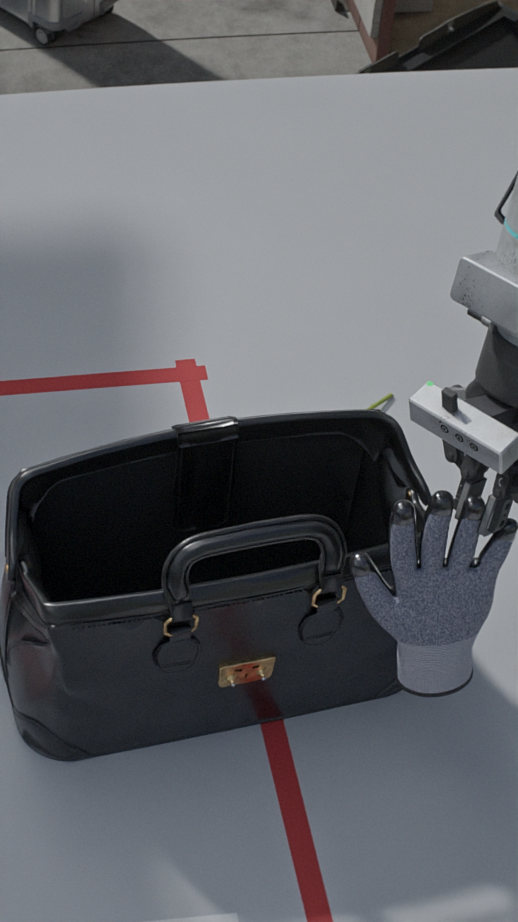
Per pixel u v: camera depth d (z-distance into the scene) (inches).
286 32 159.83
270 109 93.11
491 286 50.95
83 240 84.92
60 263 83.69
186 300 82.54
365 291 83.85
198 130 91.42
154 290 82.86
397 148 91.60
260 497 67.48
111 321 81.24
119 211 86.56
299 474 67.03
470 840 64.00
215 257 84.73
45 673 61.71
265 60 156.53
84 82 152.46
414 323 82.59
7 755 65.12
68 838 62.92
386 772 65.81
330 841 63.62
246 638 61.86
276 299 83.02
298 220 87.04
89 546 66.64
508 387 52.77
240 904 61.60
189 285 83.26
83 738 64.13
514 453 51.85
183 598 58.80
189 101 93.10
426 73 96.47
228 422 62.89
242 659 62.82
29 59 154.33
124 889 61.67
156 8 161.11
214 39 158.25
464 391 55.46
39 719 63.44
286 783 65.18
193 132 91.28
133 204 87.00
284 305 82.78
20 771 64.69
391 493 65.67
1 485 74.07
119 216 86.31
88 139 90.30
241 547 58.83
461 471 55.90
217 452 63.56
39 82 152.06
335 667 65.22
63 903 61.10
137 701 63.10
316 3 163.54
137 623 59.55
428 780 65.68
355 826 64.12
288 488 67.52
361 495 69.20
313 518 59.21
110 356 79.70
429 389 53.13
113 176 88.38
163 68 154.63
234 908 61.47
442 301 83.77
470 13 129.09
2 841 62.61
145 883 61.90
